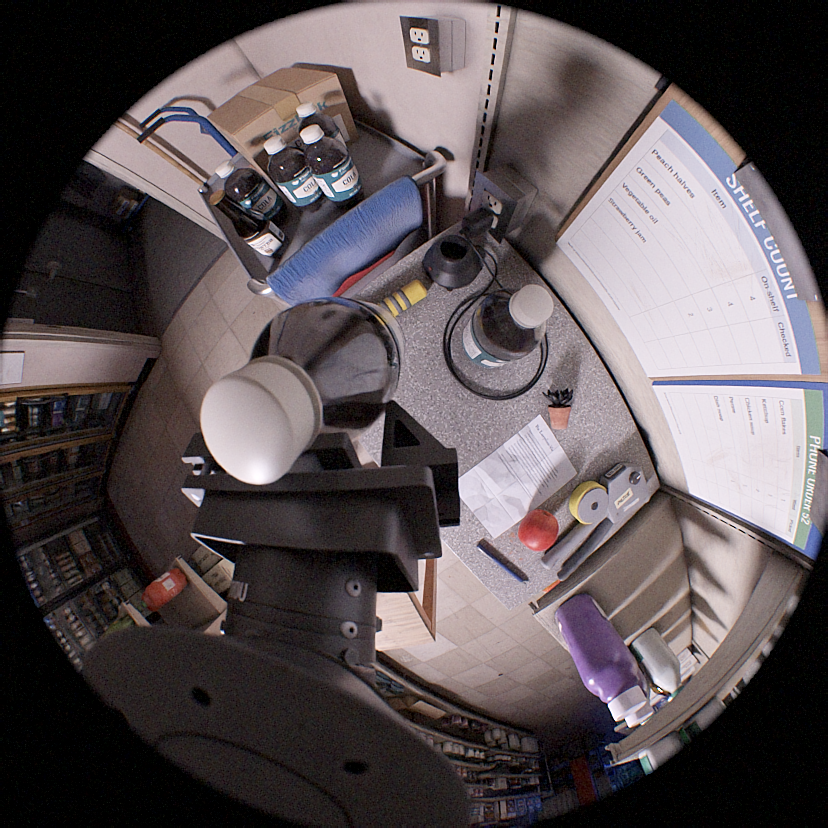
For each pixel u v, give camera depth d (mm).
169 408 1455
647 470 419
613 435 420
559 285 390
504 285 412
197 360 1405
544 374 421
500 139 213
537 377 422
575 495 415
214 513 84
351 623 70
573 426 424
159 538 1594
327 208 463
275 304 1341
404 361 434
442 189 527
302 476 88
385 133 439
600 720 1564
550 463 431
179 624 935
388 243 480
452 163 404
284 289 408
